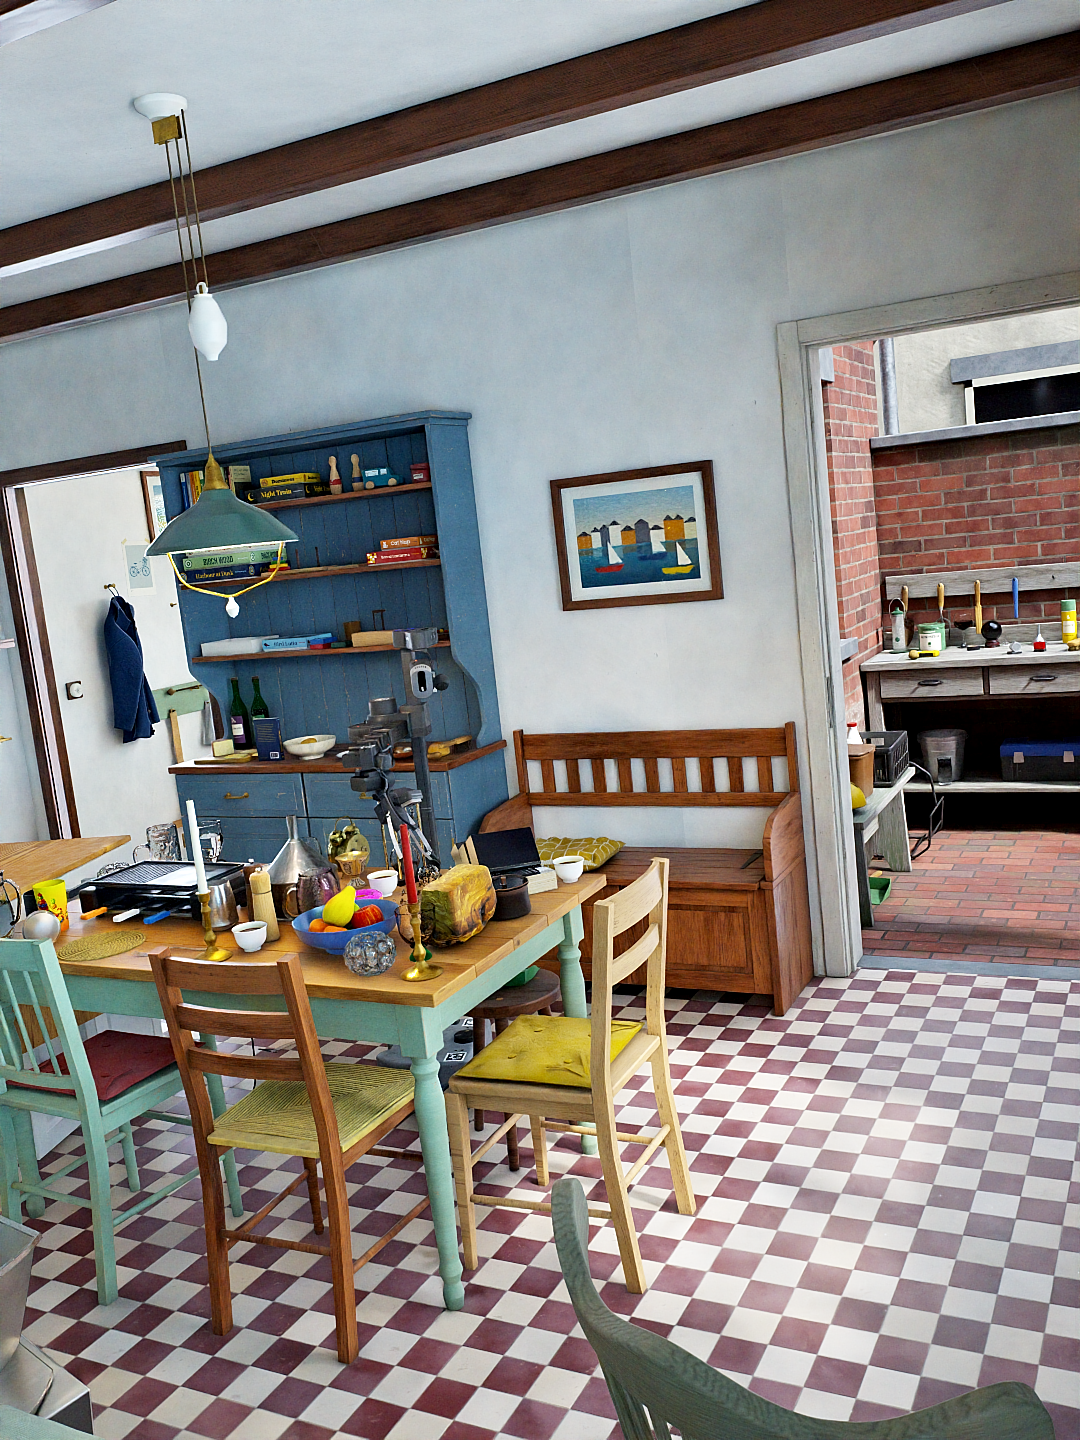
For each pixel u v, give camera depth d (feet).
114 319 17.748
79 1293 9.777
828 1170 10.399
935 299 12.836
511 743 16.080
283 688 17.519
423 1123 8.797
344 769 15.491
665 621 14.839
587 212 14.377
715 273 13.846
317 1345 8.815
